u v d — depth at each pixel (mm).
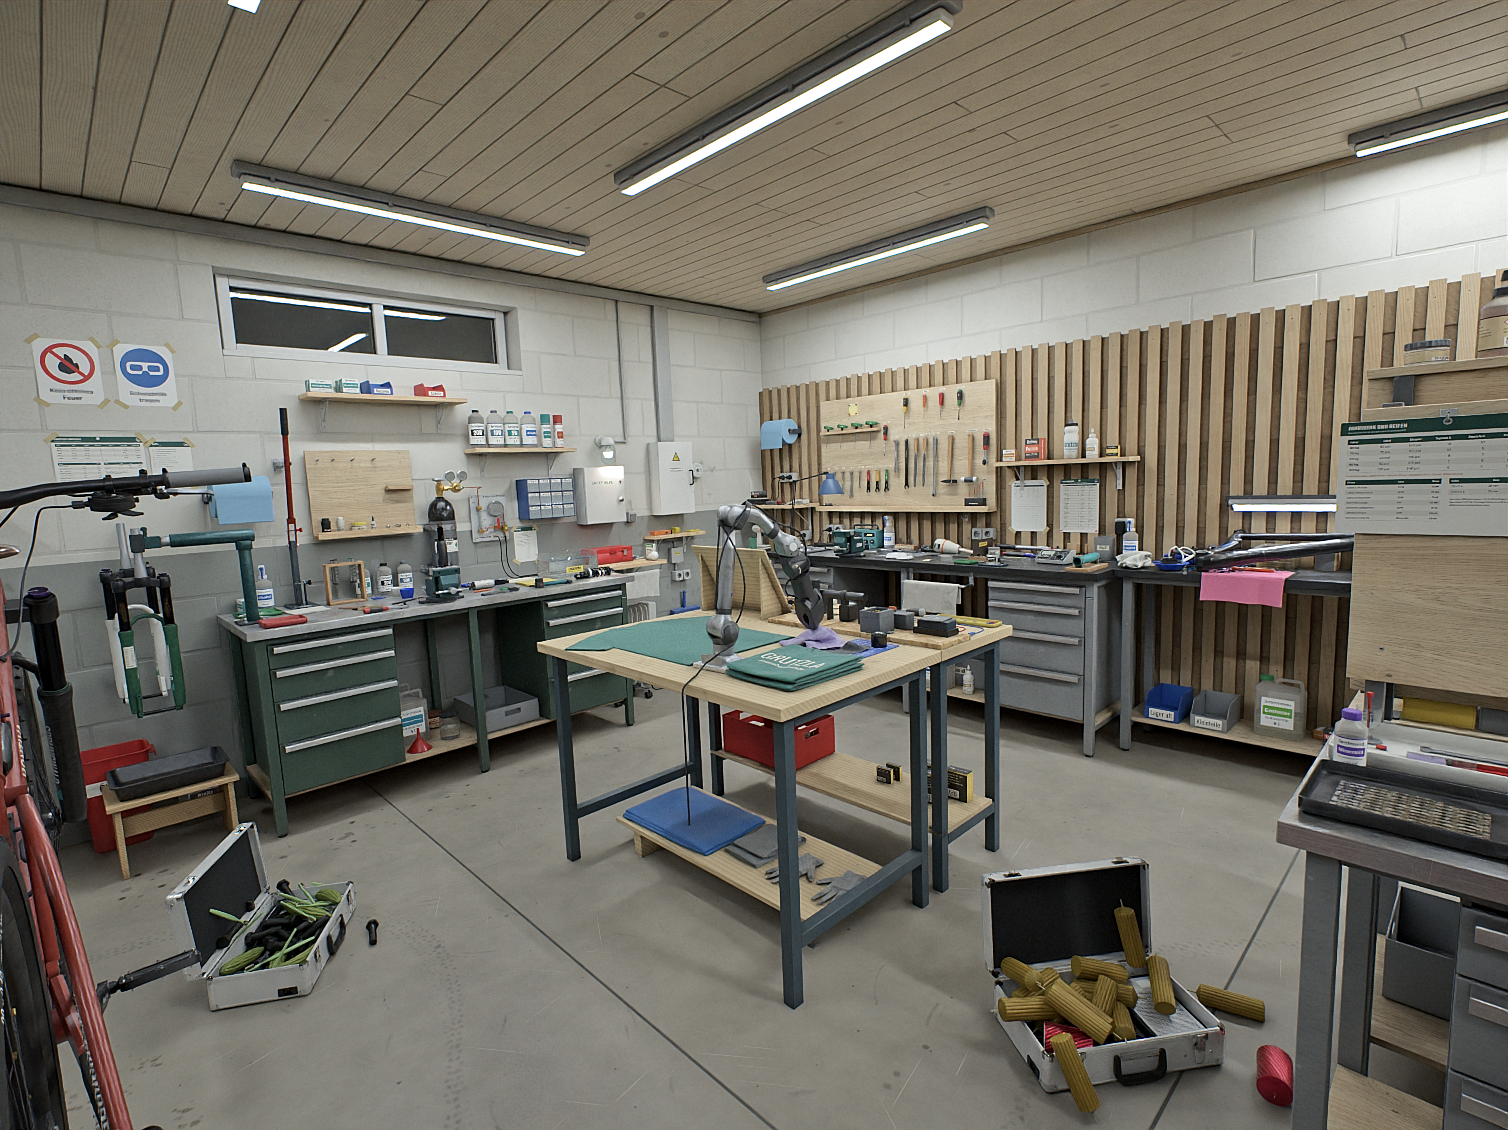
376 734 3352
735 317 5527
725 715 3267
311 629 3104
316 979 2180
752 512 2247
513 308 4396
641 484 5067
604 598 4162
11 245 2899
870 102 2518
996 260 4333
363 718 3309
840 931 2319
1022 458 4297
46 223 2964
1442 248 2990
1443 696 1426
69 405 3042
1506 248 2862
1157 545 3845
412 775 3733
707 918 2417
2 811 879
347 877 2770
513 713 4100
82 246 3042
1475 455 1274
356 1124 1686
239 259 3414
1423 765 1207
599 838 2991
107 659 3172
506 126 2578
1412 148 3018
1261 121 2787
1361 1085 1479
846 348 5186
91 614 3127
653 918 2430
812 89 2271
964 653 2511
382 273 3844
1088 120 2719
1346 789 1173
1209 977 2045
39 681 1403
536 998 2075
